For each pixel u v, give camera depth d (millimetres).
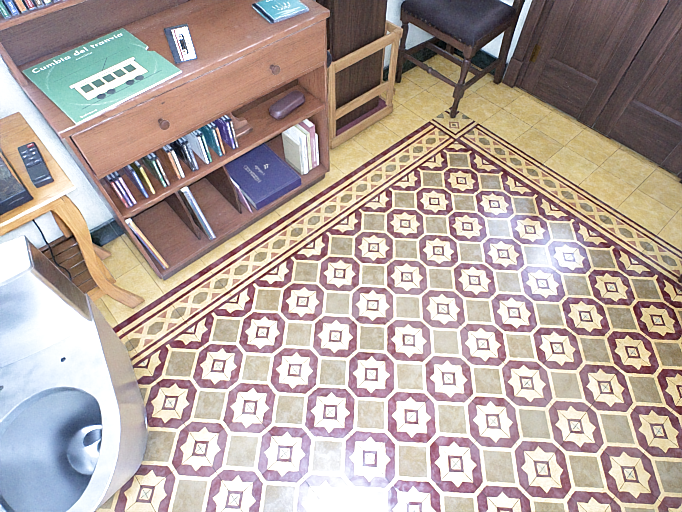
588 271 1811
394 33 1975
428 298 1734
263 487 1359
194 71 1230
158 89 1189
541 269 1814
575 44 2130
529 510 1330
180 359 1586
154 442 1428
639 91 2035
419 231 1919
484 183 2081
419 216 1966
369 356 1598
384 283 1770
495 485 1367
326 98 1700
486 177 2104
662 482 1376
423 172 2118
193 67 1239
